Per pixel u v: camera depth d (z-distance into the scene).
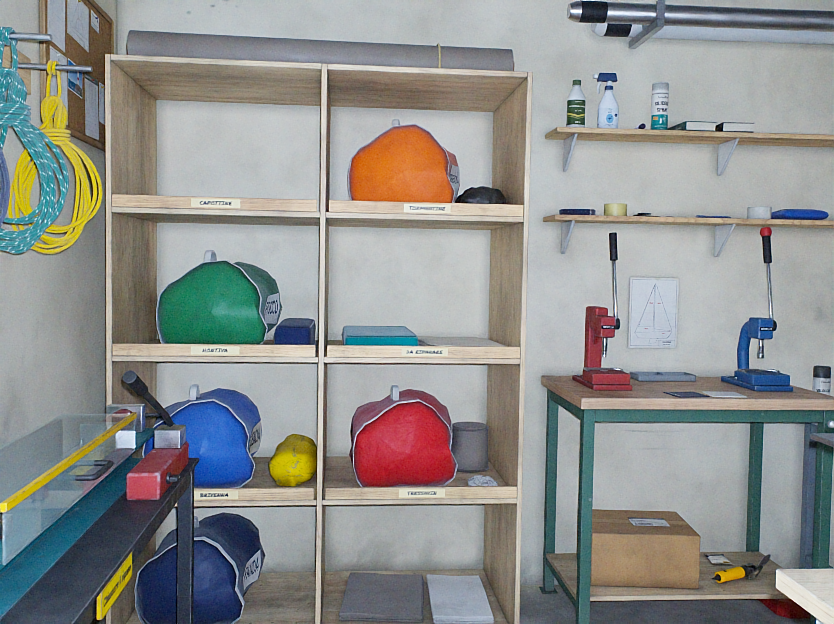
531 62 3.301
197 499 2.655
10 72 1.822
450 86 2.834
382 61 2.757
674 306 3.401
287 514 3.312
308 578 3.252
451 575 3.309
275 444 3.292
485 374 3.354
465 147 3.296
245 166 3.222
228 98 3.113
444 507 3.369
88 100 2.772
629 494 3.437
